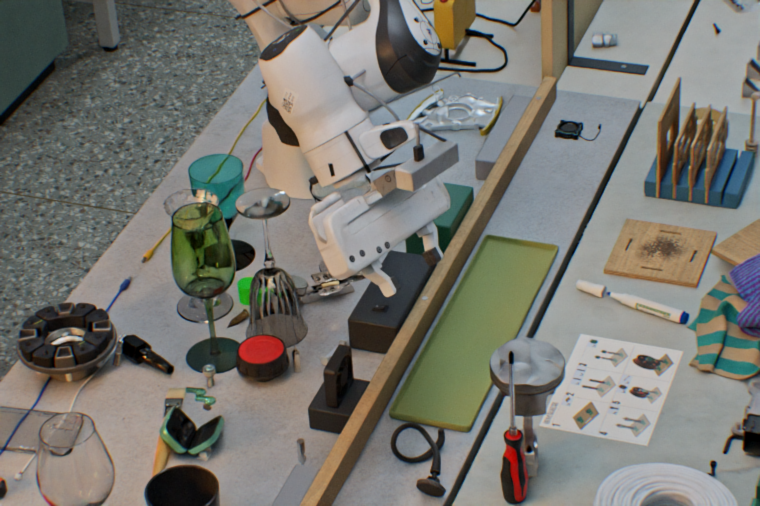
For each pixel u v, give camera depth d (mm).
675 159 2889
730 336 2656
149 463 2520
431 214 2375
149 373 2671
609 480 2356
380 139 2303
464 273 2795
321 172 2313
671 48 3349
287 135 2952
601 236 2870
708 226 2874
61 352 2623
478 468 2474
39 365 2616
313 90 2286
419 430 2484
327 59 2303
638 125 3112
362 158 2295
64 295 4173
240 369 2627
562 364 2360
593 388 2587
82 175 4556
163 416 2571
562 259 2830
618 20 3434
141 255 2902
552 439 2510
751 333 2646
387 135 2305
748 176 2962
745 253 2758
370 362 2662
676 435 2502
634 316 2709
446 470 2474
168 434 2500
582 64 3312
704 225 2877
